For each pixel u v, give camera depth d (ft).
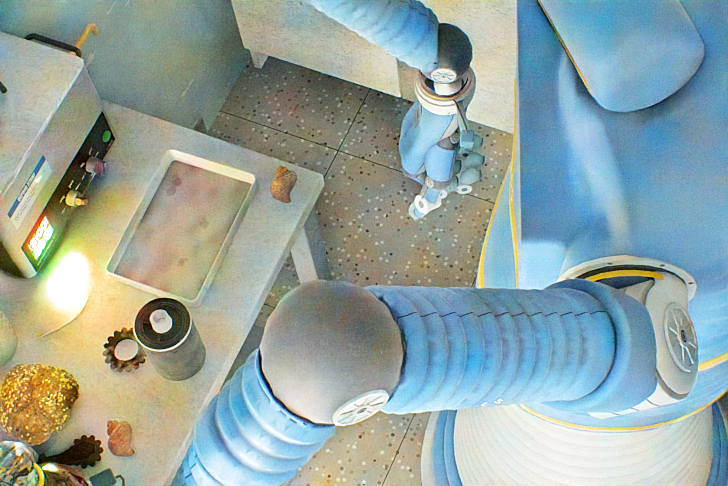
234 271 6.555
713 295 4.766
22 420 6.187
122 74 8.793
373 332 3.396
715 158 4.516
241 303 6.474
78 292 6.575
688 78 4.370
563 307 4.082
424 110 6.737
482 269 6.304
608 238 4.594
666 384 4.431
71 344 6.451
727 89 4.630
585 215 4.798
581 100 4.740
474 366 3.700
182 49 9.499
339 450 9.140
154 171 6.851
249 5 9.742
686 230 4.489
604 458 6.782
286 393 3.421
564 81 4.909
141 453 6.171
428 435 8.723
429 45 6.205
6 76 6.338
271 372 3.440
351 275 9.728
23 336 6.492
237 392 3.594
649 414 5.688
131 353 6.403
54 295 6.579
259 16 9.815
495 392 3.844
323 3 5.928
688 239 4.506
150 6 8.837
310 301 3.416
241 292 6.501
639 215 4.486
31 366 6.306
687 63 4.272
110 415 6.268
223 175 6.788
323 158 10.189
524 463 7.068
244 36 10.147
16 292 6.604
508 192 5.852
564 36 4.365
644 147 4.554
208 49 9.901
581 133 4.754
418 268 9.708
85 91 6.436
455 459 8.215
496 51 8.951
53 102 6.244
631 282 4.680
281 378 3.408
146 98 9.232
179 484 3.896
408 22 6.114
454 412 8.357
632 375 4.243
